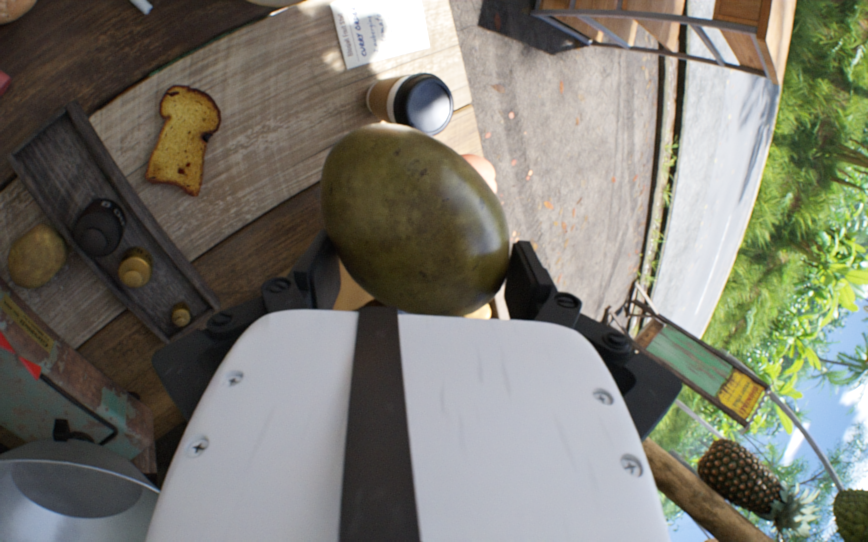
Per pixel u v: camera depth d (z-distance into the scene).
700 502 0.555
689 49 2.096
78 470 0.234
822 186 6.472
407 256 0.128
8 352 0.202
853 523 0.220
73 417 0.266
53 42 0.182
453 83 0.444
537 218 2.036
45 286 0.262
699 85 2.432
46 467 0.209
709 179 3.541
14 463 0.184
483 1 1.220
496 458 0.057
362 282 0.143
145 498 0.289
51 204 0.232
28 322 0.232
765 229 7.042
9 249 0.209
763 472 0.526
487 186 0.141
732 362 2.753
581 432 0.064
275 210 0.395
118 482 0.267
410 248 0.127
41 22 0.165
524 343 0.089
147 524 0.284
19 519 0.180
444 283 0.134
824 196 6.615
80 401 0.268
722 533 0.498
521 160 1.748
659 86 2.173
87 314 0.304
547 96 1.643
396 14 0.358
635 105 2.113
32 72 0.180
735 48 0.925
